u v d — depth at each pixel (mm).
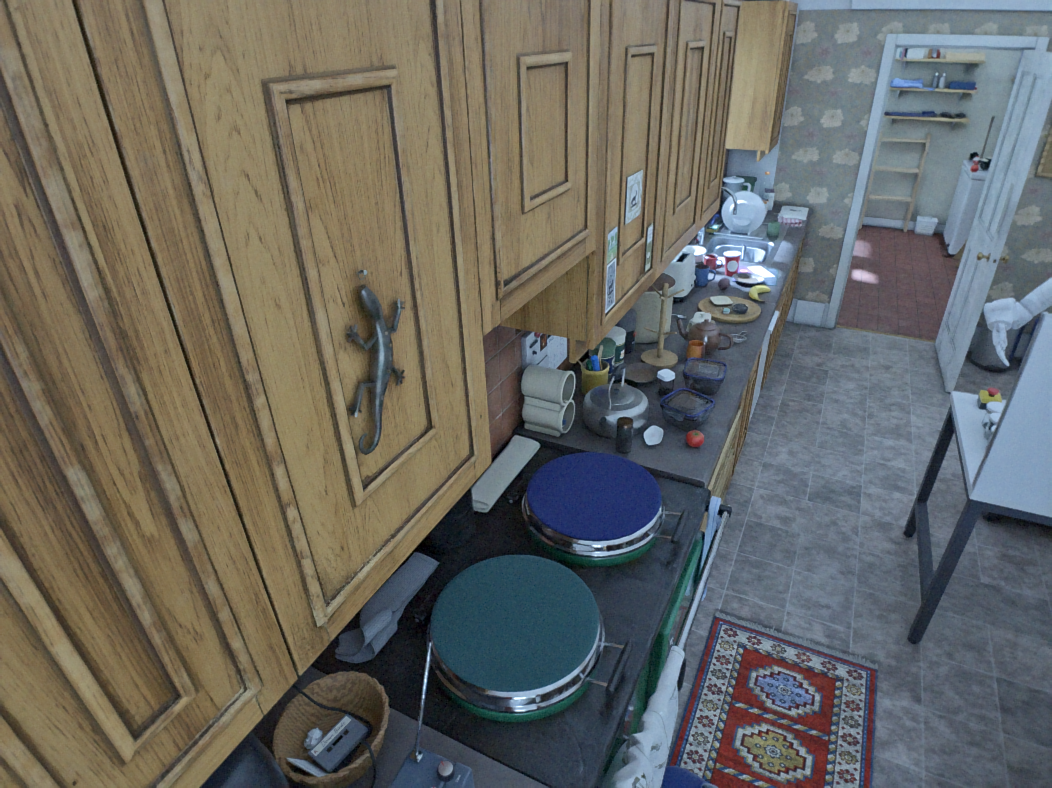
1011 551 2761
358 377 816
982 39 3610
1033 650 2311
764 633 2445
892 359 4389
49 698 522
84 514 517
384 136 762
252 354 642
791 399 3968
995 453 1892
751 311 2883
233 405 642
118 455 540
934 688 2204
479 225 1005
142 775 627
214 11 530
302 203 658
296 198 650
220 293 597
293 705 1178
